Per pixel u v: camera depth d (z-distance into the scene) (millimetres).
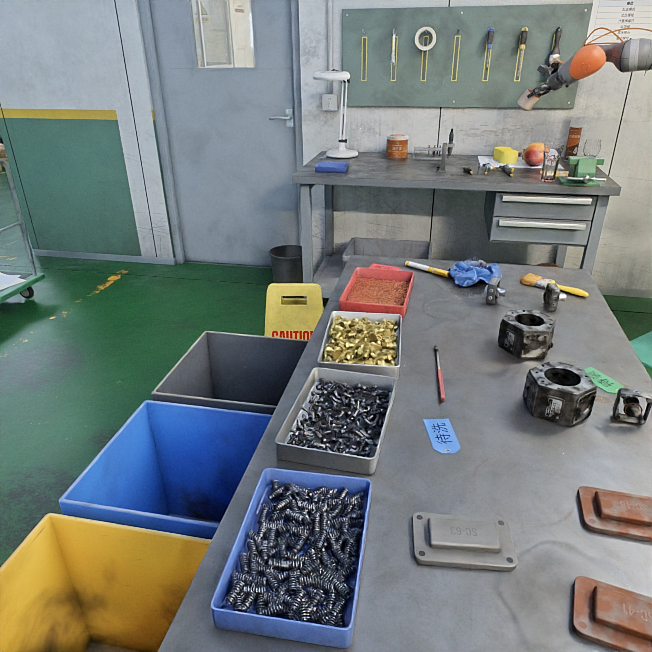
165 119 3582
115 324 3140
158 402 1543
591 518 745
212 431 1547
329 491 781
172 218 3846
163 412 1552
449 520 729
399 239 3550
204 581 674
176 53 3378
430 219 3449
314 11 3048
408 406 994
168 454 1626
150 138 3580
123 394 2509
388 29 2999
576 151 2972
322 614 616
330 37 3078
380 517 762
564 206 2588
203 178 3716
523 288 1464
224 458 1586
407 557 702
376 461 848
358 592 658
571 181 2510
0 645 1065
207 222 3860
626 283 3383
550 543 720
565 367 982
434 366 1116
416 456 873
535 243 2714
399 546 718
